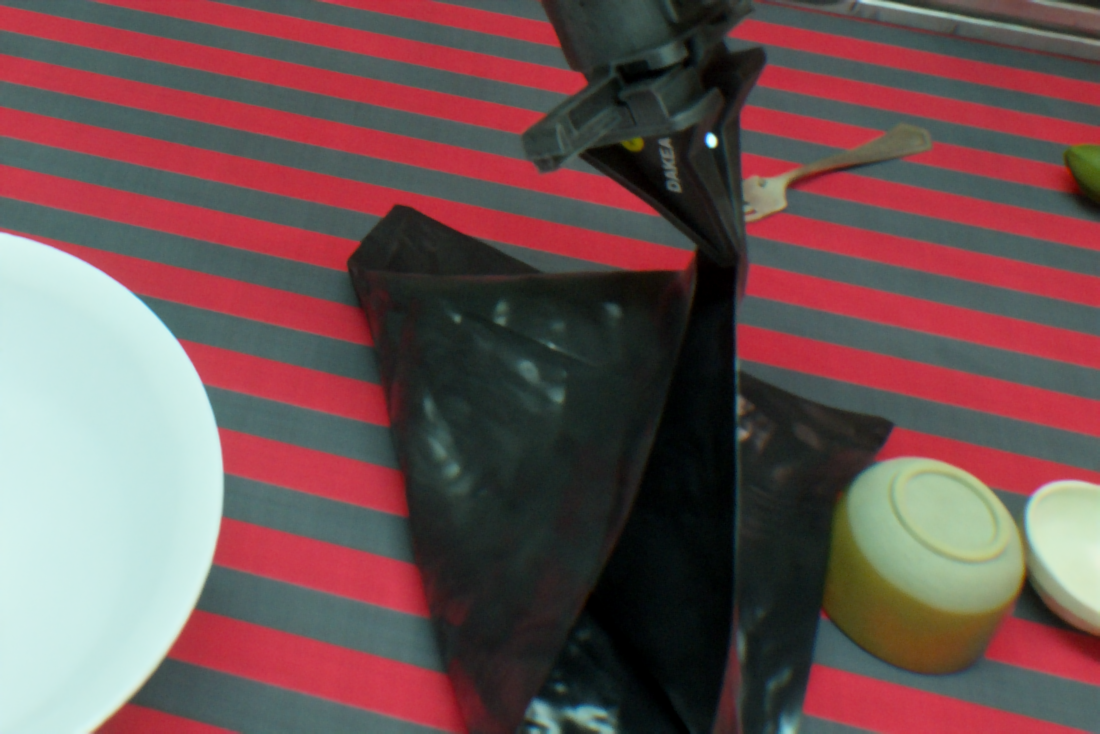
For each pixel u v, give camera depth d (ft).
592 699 1.940
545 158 1.694
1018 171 2.833
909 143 2.869
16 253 2.119
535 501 1.943
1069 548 2.135
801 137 2.875
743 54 1.894
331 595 2.040
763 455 2.256
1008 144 2.895
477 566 1.935
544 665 1.732
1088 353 2.475
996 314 2.533
